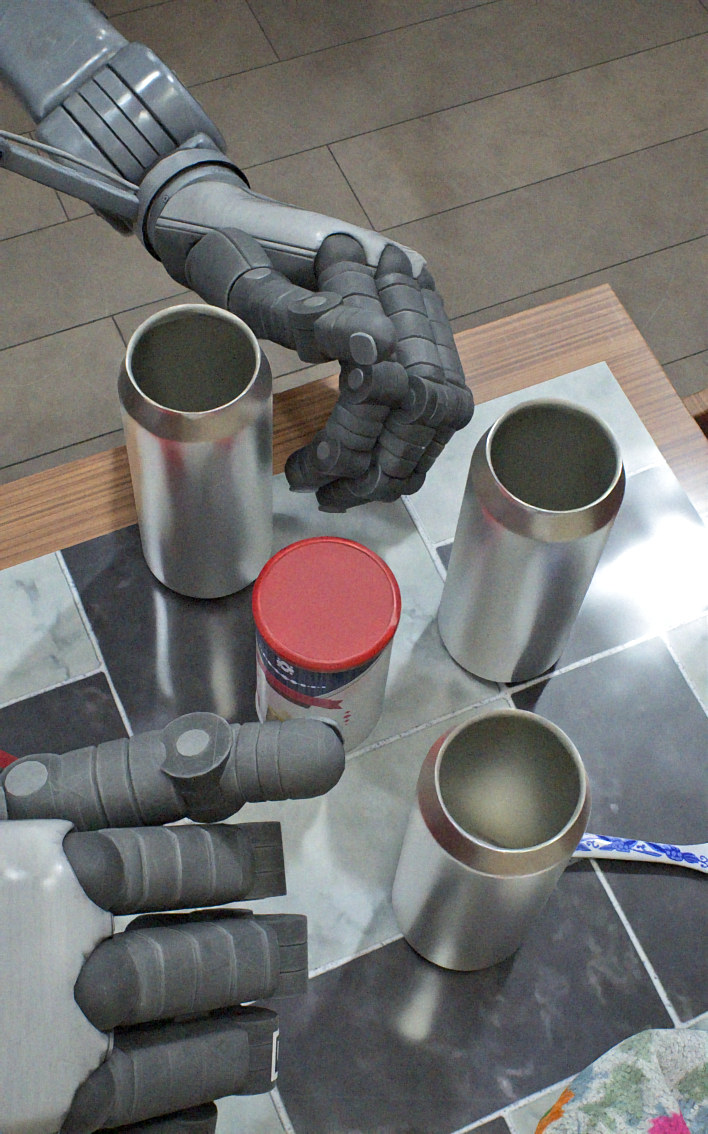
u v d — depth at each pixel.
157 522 0.723
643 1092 0.657
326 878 0.724
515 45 2.024
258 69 1.978
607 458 0.675
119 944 0.421
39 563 0.792
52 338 1.767
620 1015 0.703
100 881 0.417
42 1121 0.403
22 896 0.408
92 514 0.809
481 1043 0.693
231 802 0.453
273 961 0.457
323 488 0.731
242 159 1.907
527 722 0.607
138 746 0.453
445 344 0.740
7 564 0.793
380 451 0.710
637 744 0.765
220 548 0.735
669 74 2.015
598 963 0.713
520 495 0.735
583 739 0.764
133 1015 0.419
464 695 0.771
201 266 0.739
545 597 0.685
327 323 0.659
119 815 0.447
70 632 0.775
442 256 1.854
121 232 0.861
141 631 0.778
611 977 0.710
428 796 0.579
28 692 0.759
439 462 0.834
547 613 0.701
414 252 0.752
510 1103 0.682
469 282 1.839
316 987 0.701
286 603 0.668
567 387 0.861
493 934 0.644
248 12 2.024
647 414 0.858
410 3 2.048
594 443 0.677
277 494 0.819
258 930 0.457
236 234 0.732
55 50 0.879
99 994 0.408
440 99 1.972
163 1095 0.429
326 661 0.655
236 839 0.459
